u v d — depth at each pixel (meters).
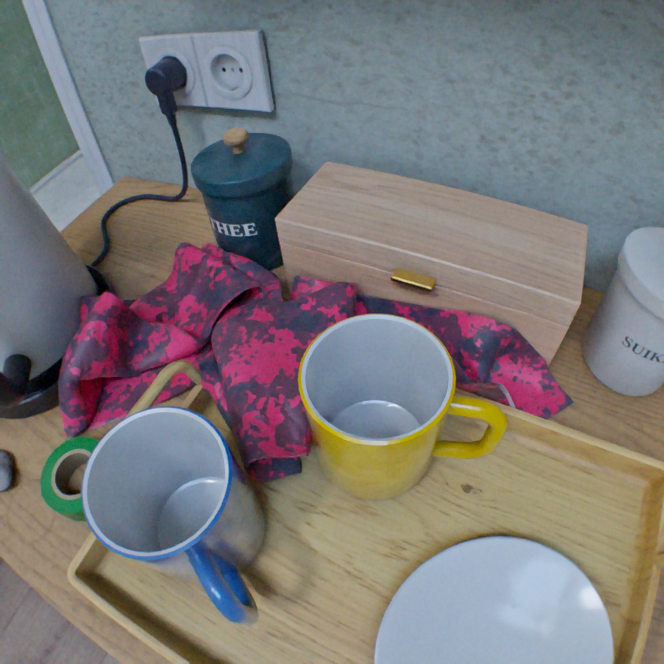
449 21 0.280
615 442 0.300
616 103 0.267
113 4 0.373
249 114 0.428
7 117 1.889
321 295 0.346
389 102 0.356
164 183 0.560
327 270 0.368
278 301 0.355
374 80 0.346
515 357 0.337
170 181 0.562
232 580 0.236
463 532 0.269
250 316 0.341
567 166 0.325
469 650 0.220
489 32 0.274
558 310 0.288
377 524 0.278
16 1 1.614
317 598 0.251
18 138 2.003
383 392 0.316
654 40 0.219
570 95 0.281
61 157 2.314
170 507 0.286
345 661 0.226
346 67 0.346
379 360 0.288
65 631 0.969
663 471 0.254
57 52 0.447
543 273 0.294
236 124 0.445
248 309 0.352
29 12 0.408
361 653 0.229
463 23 0.277
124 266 0.461
